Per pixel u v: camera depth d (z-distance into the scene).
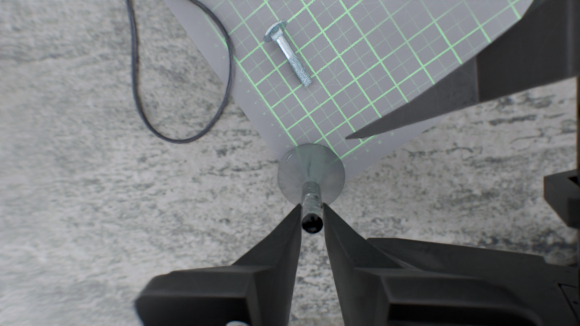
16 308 0.255
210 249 0.218
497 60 0.062
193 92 0.197
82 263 0.236
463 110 0.176
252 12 0.180
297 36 0.179
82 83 0.207
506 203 0.183
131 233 0.225
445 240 0.192
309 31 0.178
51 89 0.211
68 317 0.249
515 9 0.161
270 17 0.179
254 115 0.192
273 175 0.200
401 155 0.186
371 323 0.054
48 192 0.228
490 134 0.177
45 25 0.203
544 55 0.051
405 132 0.181
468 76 0.070
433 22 0.167
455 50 0.169
